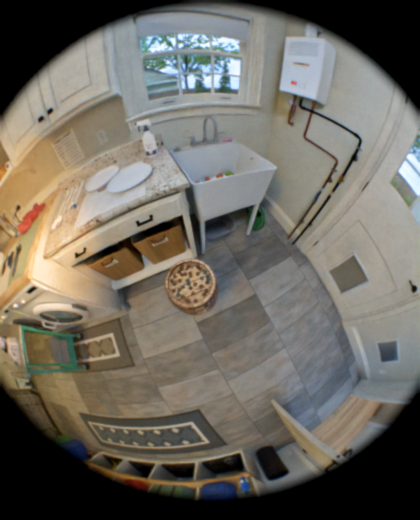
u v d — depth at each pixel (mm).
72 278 653
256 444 435
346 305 990
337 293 1092
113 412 567
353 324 878
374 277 648
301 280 1311
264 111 859
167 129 785
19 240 382
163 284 1303
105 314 1053
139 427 522
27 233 405
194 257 1304
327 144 661
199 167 1079
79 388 610
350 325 915
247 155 997
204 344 1051
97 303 837
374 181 452
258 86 608
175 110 665
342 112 368
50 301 490
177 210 726
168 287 827
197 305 772
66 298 568
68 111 188
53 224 491
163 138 836
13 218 356
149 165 664
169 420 633
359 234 733
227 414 698
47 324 633
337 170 707
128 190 591
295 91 467
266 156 1353
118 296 1221
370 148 349
